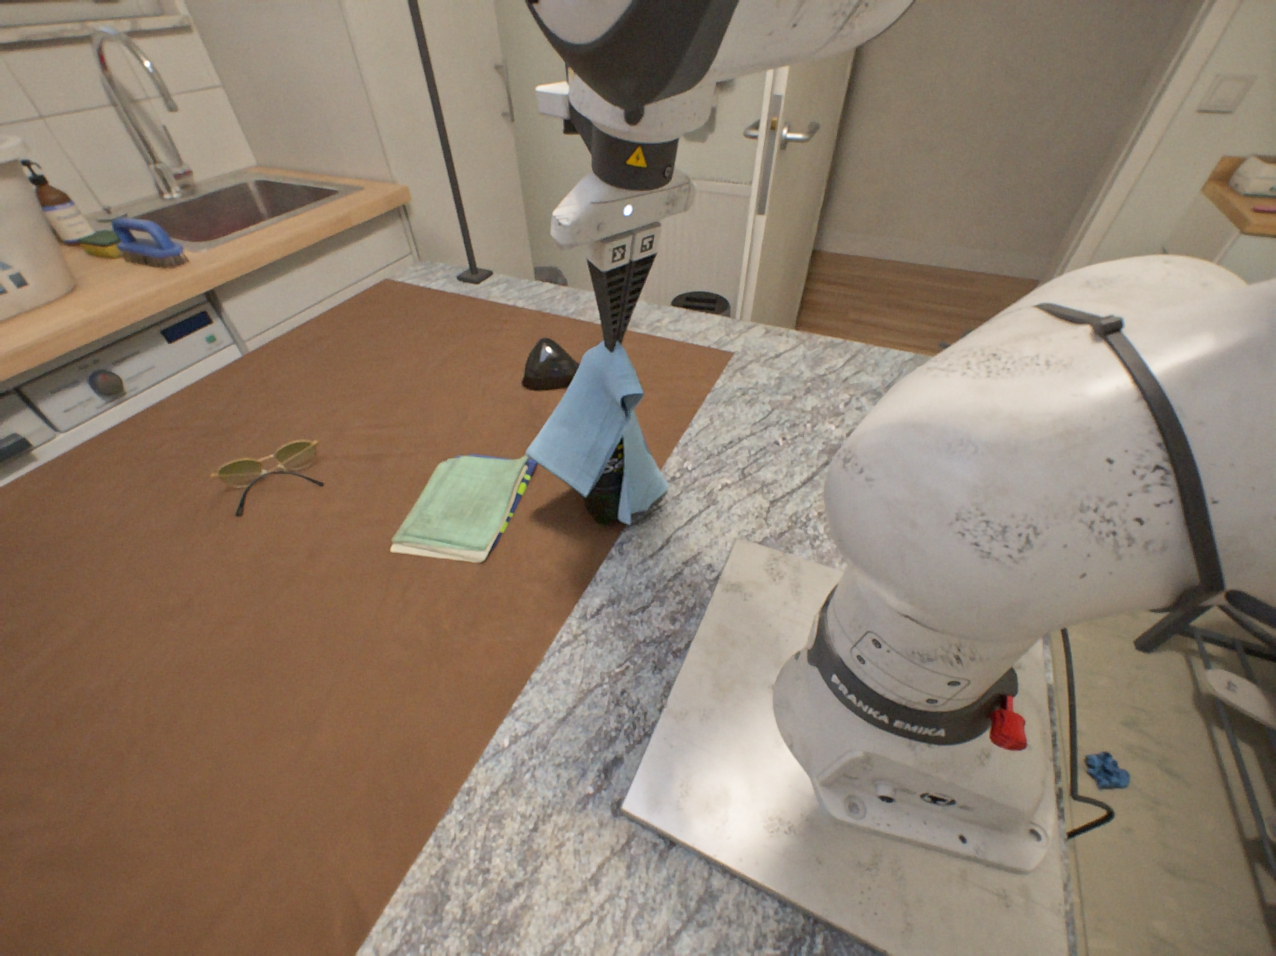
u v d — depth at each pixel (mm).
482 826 436
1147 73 2363
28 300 968
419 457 769
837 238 3309
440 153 1616
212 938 389
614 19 166
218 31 1433
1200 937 998
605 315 443
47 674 541
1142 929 1008
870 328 2668
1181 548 155
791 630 540
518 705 507
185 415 858
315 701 514
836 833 414
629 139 316
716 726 474
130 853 428
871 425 199
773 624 546
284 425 832
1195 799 1160
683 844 414
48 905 405
